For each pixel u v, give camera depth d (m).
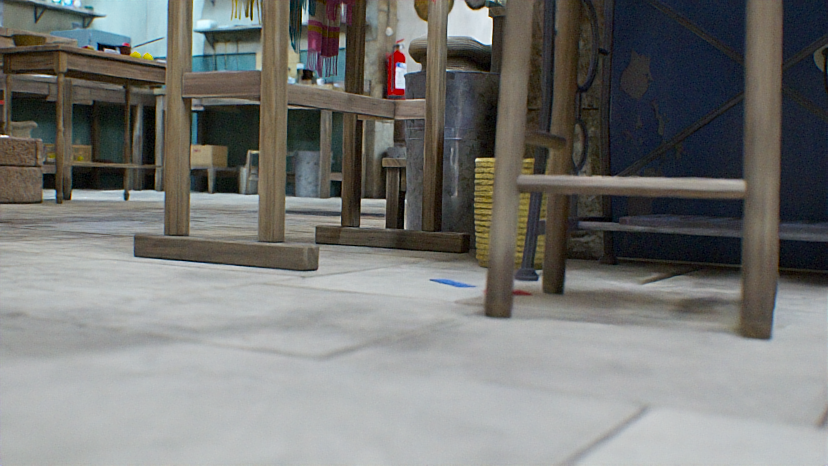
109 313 1.111
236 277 1.538
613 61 2.078
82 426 0.616
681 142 2.014
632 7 2.054
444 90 2.221
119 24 8.724
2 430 0.601
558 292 1.426
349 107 2.092
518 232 1.791
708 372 0.859
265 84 1.688
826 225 1.539
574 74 1.398
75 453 0.556
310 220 3.633
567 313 1.237
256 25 8.186
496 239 1.151
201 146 8.183
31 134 7.959
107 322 1.044
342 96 2.066
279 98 1.686
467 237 2.200
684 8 2.002
